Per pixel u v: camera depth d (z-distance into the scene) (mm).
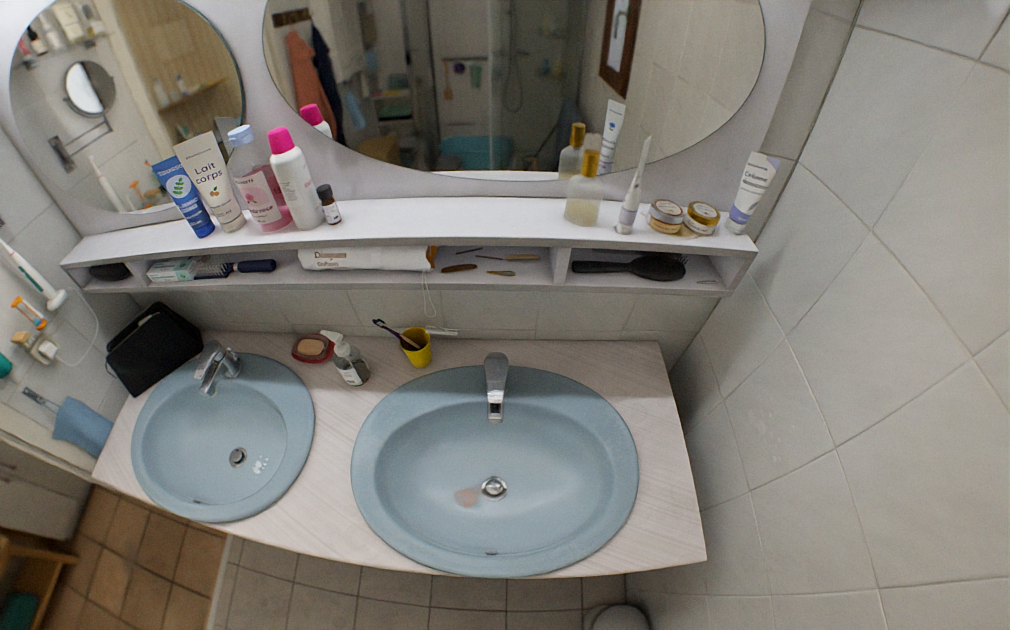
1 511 662
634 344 877
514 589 1145
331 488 643
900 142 258
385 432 716
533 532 688
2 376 370
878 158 298
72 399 579
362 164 514
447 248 620
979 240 177
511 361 851
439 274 576
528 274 573
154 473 621
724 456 684
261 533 565
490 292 765
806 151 437
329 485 647
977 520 149
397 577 1169
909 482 242
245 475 761
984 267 173
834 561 323
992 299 166
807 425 449
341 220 527
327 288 579
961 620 129
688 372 895
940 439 213
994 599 110
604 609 956
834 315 409
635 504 617
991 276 166
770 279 569
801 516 419
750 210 463
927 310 247
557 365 841
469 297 780
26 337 427
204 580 1048
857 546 292
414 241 498
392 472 722
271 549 1194
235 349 873
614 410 742
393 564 551
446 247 622
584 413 742
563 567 539
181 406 782
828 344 420
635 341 883
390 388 803
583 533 579
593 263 570
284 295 791
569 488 752
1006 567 110
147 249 517
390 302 801
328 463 678
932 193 227
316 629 995
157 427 715
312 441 709
